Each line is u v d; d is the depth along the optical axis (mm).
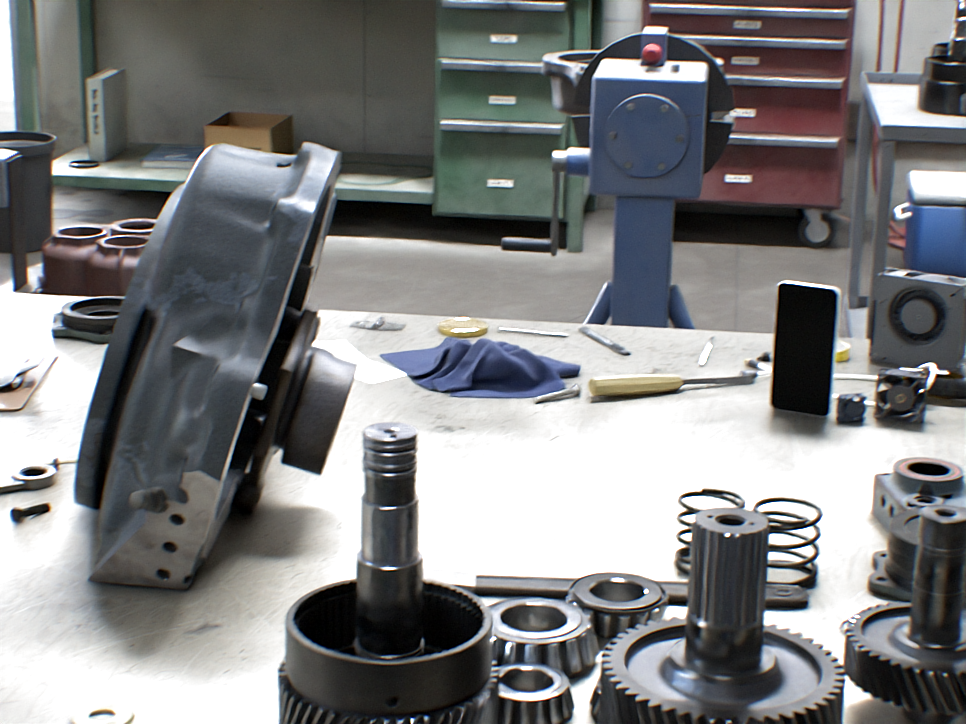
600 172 4023
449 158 6584
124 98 7218
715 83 4199
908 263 6430
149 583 1871
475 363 2484
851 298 5229
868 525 2067
